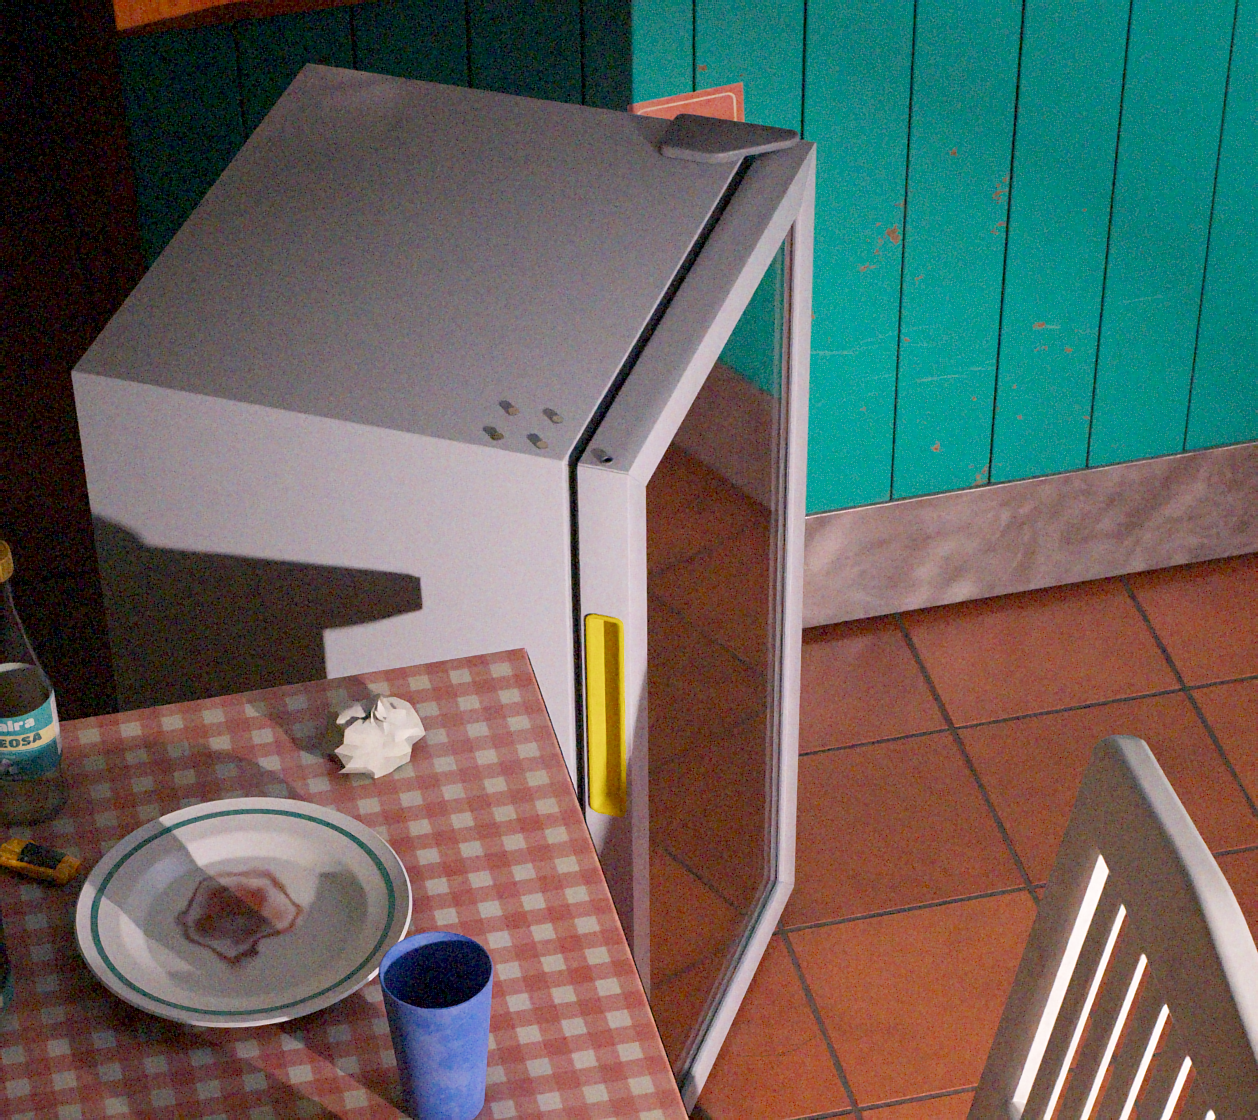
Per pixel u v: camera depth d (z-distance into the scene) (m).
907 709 3.797
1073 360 3.719
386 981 2.315
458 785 2.605
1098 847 2.520
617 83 3.387
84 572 4.027
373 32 3.299
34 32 4.837
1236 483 3.868
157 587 2.939
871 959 3.532
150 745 2.652
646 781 2.941
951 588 3.886
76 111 4.728
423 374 2.790
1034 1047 2.674
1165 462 3.828
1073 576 3.910
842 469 3.753
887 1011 3.480
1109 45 3.470
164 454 2.837
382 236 2.930
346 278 2.889
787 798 3.468
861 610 3.881
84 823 2.593
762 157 2.989
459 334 2.826
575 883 2.525
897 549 3.833
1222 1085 2.318
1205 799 3.676
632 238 2.912
